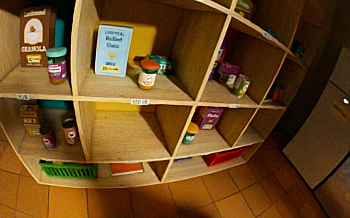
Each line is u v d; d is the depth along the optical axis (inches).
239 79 28.65
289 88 36.93
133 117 36.54
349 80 31.89
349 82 31.98
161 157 28.94
